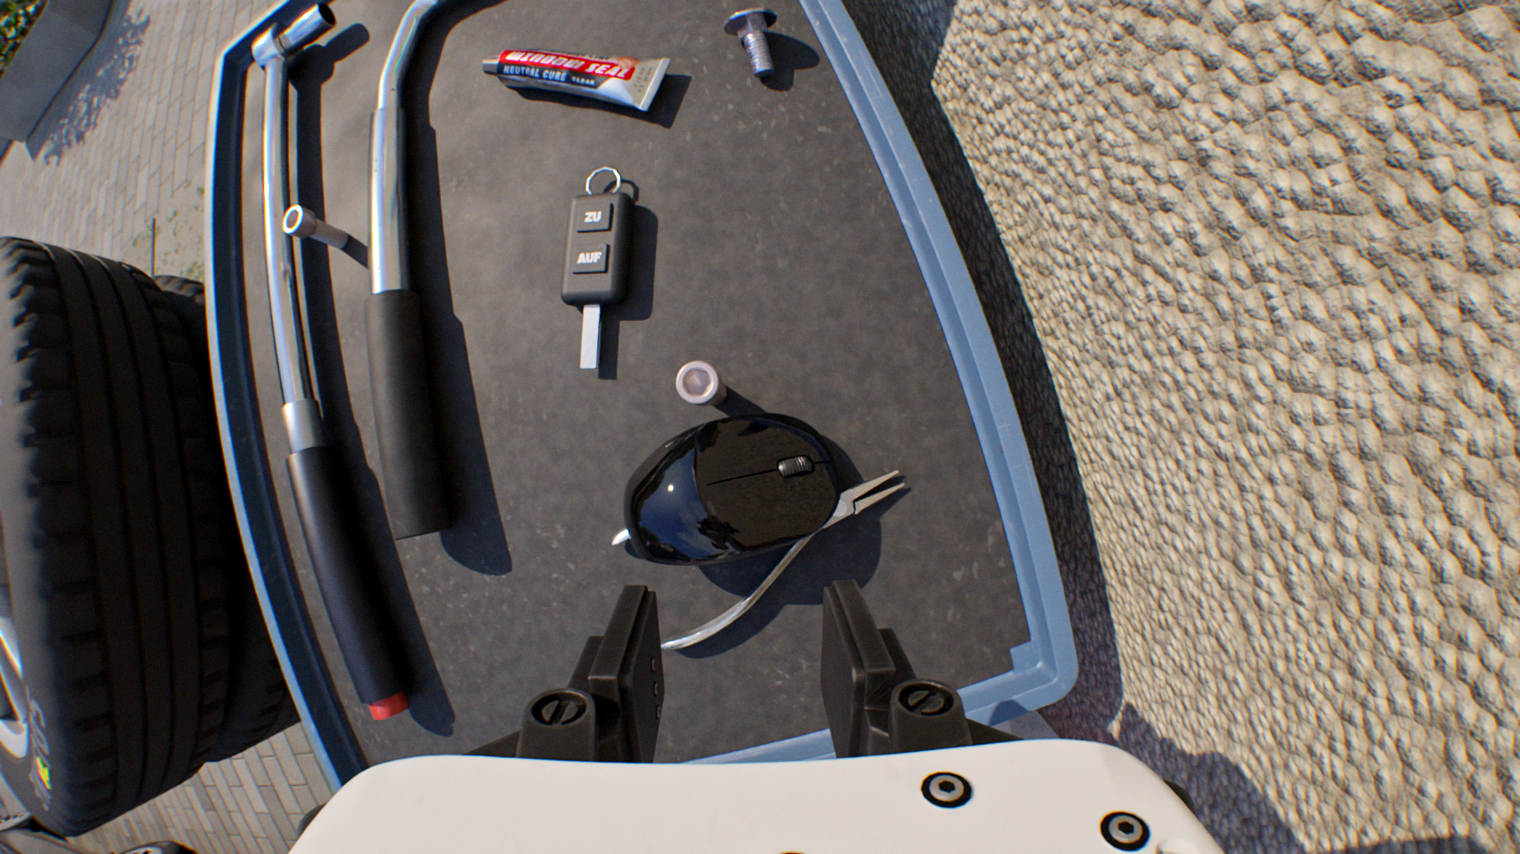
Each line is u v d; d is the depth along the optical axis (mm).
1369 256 87
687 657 287
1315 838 131
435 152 293
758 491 240
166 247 613
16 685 241
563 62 263
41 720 209
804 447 256
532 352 290
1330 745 128
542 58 262
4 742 243
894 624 277
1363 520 110
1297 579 144
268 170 275
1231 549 182
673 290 282
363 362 301
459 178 292
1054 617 249
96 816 249
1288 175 103
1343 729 122
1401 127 62
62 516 228
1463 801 66
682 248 280
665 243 281
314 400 288
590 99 282
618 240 269
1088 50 161
